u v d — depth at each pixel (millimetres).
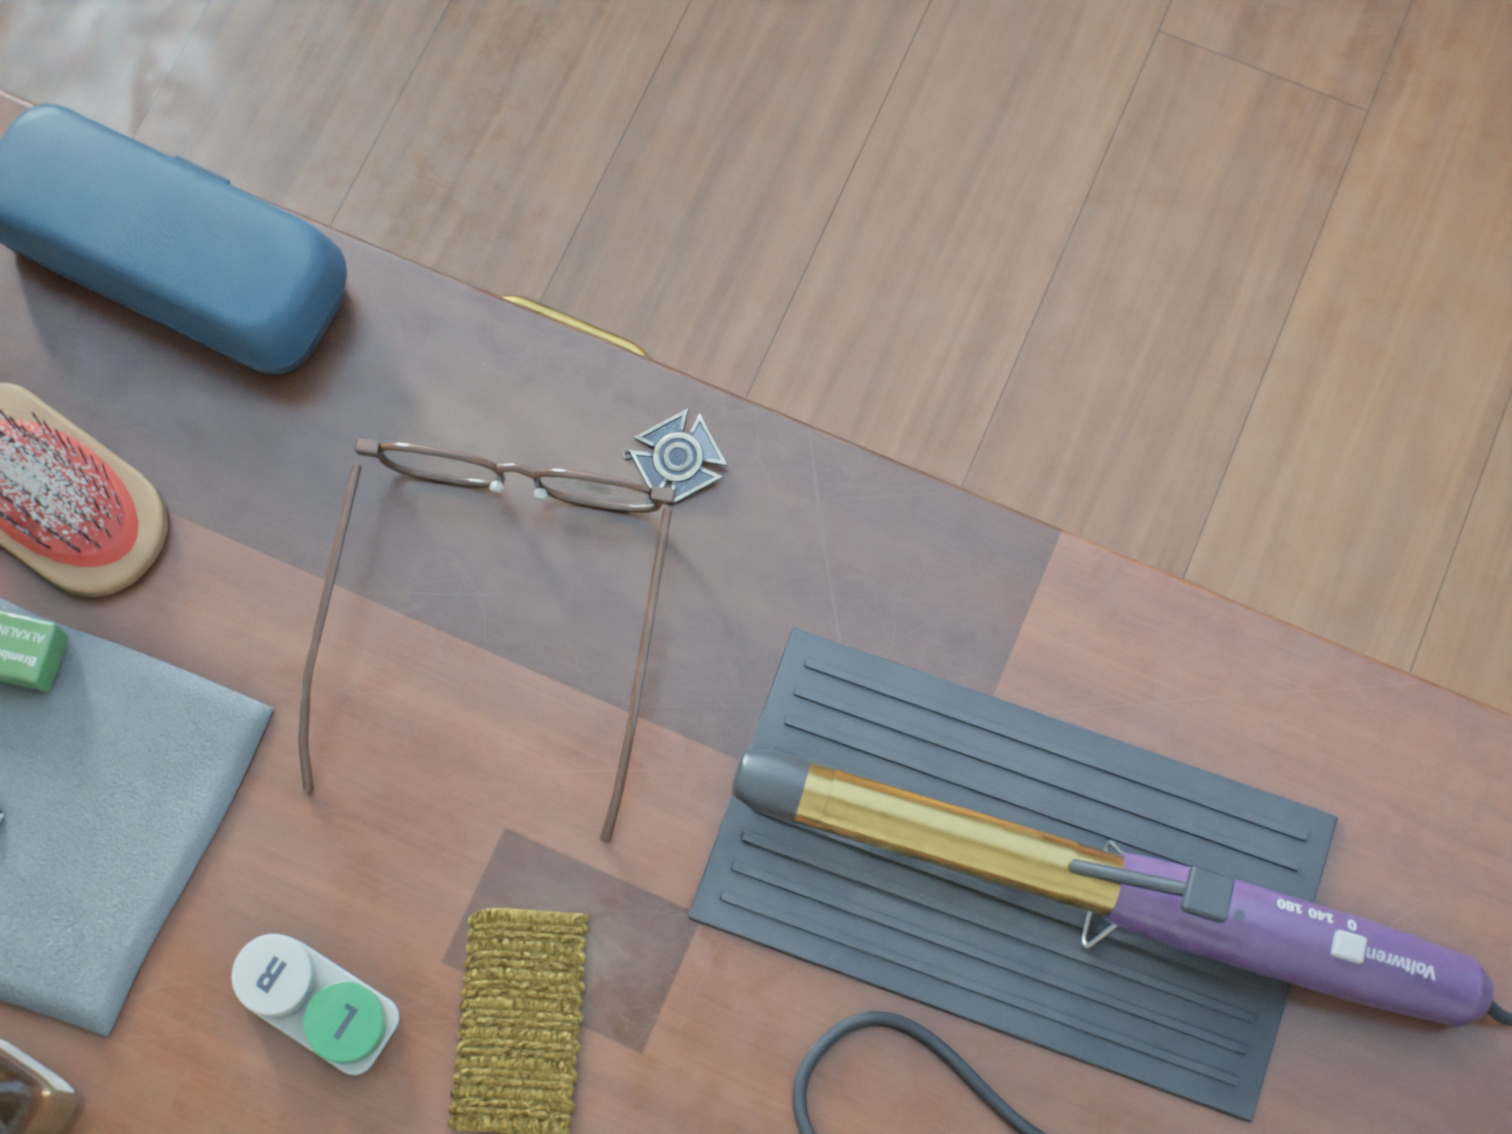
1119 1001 862
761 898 875
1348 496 1716
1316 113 1809
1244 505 1714
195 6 1841
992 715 896
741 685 903
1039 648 907
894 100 1814
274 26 1836
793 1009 866
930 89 1817
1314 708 899
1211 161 1797
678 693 902
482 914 874
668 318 1760
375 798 890
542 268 1773
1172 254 1774
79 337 948
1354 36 1829
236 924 876
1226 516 1711
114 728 895
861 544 920
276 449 933
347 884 880
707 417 936
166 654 908
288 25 1836
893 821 833
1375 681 902
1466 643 1682
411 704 901
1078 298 1764
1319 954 833
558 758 895
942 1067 859
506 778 892
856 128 1807
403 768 894
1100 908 840
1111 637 908
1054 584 915
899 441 1730
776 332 1756
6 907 875
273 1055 862
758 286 1768
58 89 1820
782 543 920
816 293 1766
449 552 920
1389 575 1697
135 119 1812
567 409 937
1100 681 903
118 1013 866
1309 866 878
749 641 908
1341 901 877
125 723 895
